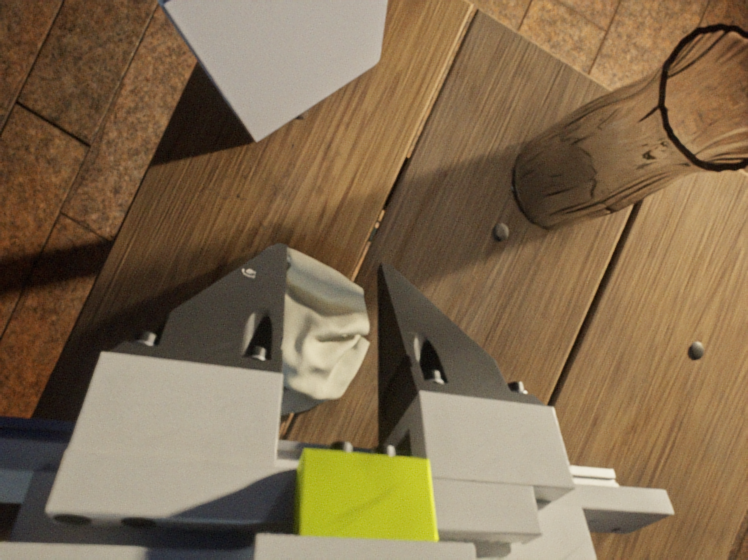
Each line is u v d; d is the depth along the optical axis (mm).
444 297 433
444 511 106
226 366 113
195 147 427
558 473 121
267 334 130
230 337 122
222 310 130
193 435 100
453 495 108
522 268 436
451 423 120
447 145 436
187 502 92
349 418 428
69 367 420
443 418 120
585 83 441
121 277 423
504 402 129
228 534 99
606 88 442
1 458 96
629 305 439
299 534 86
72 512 85
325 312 412
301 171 430
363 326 408
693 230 443
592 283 439
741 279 444
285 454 120
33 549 82
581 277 438
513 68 439
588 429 436
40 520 91
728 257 444
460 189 435
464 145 436
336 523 88
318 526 87
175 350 113
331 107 432
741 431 442
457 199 435
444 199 435
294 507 96
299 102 406
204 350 116
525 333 435
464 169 436
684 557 438
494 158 437
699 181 444
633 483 437
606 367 438
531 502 113
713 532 439
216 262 426
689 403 440
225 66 289
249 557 88
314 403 416
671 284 441
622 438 437
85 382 420
